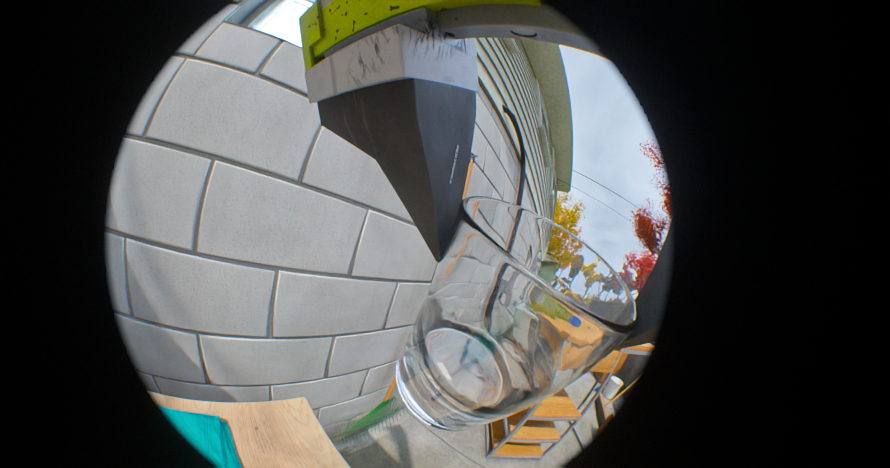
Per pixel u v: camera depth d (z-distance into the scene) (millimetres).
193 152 221
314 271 463
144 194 156
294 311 442
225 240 308
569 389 1157
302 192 400
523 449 531
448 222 62
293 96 320
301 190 398
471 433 812
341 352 571
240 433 113
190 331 260
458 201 63
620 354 383
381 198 544
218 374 303
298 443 144
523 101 1359
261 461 89
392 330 713
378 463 549
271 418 167
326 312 506
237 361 344
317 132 387
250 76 239
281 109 314
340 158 437
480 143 852
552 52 1319
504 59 974
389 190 556
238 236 326
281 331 425
